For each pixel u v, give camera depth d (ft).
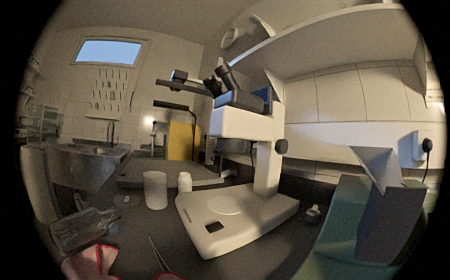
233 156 2.708
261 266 0.404
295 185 1.391
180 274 0.307
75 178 1.304
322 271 0.224
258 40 2.286
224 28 3.842
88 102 2.550
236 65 1.577
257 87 2.274
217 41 4.178
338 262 0.228
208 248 0.453
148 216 0.721
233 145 0.829
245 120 0.865
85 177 1.540
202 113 4.375
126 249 0.323
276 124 1.099
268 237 0.663
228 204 0.910
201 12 3.204
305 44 0.913
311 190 1.200
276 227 0.776
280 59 1.292
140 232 0.515
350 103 0.967
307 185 1.257
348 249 0.229
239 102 0.798
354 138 0.837
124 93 3.516
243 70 1.697
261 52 1.226
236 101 0.784
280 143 1.034
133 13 2.310
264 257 0.474
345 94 1.013
